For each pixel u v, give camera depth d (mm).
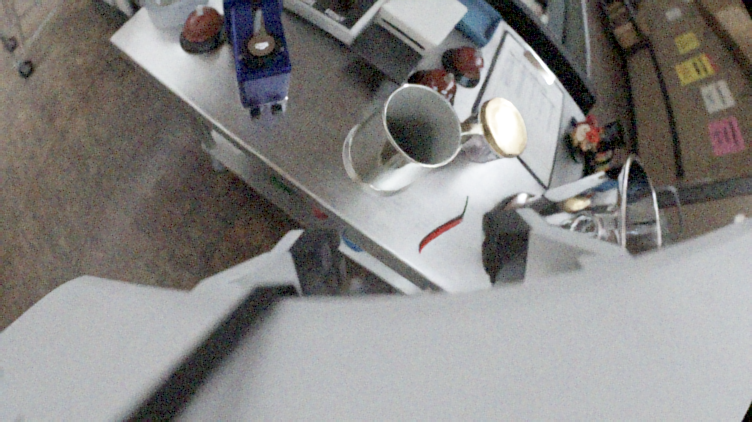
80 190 846
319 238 76
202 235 1047
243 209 1113
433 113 304
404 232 374
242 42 248
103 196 897
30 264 666
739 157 830
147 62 286
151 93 1009
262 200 1141
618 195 201
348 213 354
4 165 601
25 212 677
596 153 455
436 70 371
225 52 325
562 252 50
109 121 923
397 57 357
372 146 285
